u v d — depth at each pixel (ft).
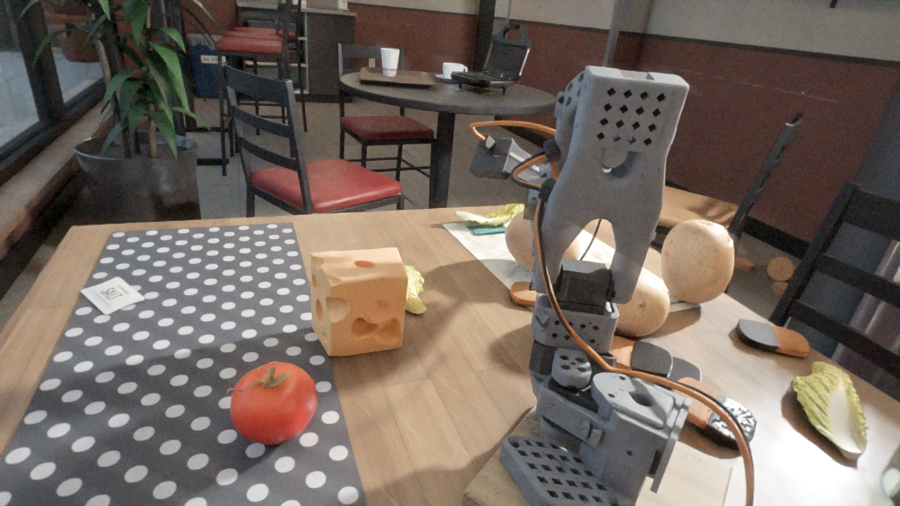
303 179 4.992
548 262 1.036
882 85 7.643
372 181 5.911
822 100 8.453
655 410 0.972
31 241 6.651
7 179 6.360
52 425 1.169
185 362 1.406
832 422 1.375
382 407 1.325
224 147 10.015
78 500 1.008
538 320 1.098
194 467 1.103
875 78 7.720
